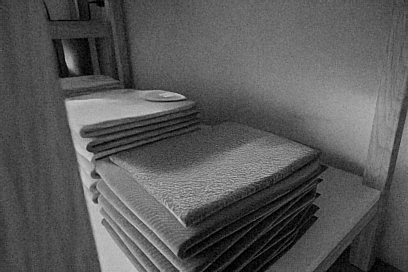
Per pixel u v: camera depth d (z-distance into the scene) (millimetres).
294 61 644
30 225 111
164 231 260
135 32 1184
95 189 442
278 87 696
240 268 303
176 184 316
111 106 528
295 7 610
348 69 557
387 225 576
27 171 106
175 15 943
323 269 391
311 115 646
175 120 509
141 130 470
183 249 240
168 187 310
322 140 640
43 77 102
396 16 423
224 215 274
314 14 582
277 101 710
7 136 99
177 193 298
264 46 698
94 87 928
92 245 132
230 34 775
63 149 113
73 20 1158
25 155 104
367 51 523
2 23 90
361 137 571
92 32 1221
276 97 709
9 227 106
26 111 101
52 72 103
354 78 553
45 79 102
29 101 101
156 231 268
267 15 669
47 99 104
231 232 275
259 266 318
